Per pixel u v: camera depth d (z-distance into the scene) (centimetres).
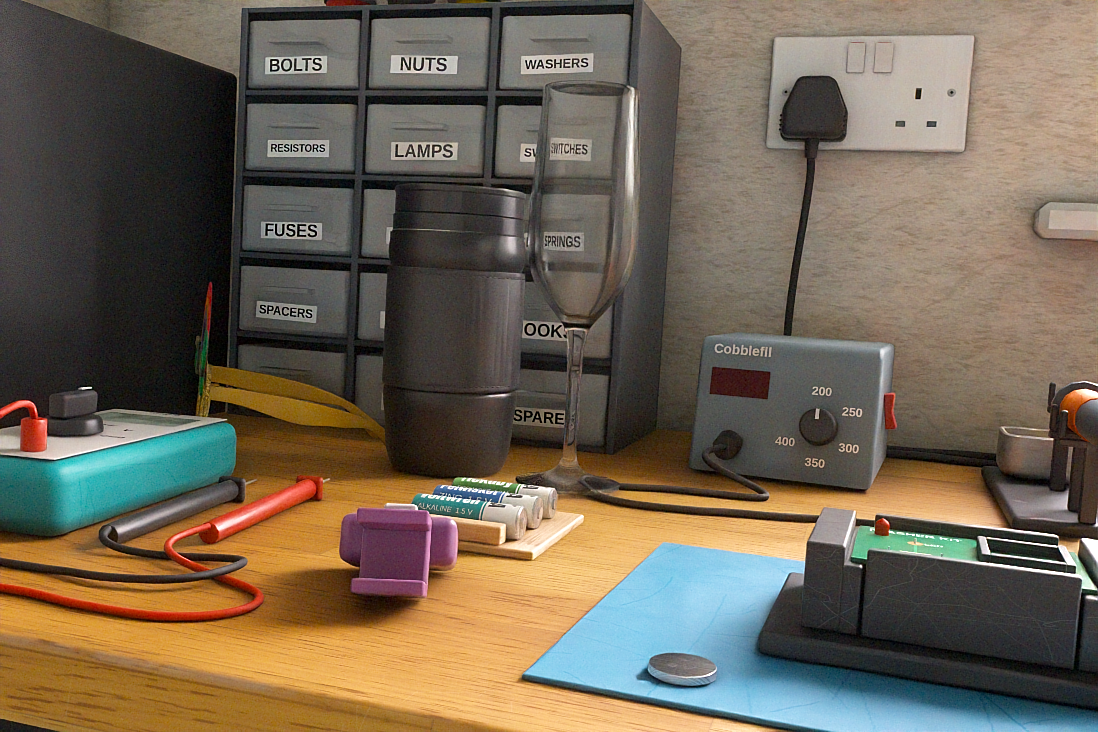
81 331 69.1
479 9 73.5
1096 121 77.8
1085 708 30.5
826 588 33.7
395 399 60.7
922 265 81.9
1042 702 31.0
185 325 79.4
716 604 38.7
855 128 82.0
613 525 51.2
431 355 59.2
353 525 38.5
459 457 60.1
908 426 82.9
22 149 63.2
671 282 87.8
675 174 87.2
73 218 67.6
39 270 65.2
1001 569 31.8
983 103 80.0
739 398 66.3
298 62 77.2
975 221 80.6
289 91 77.9
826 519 37.2
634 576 41.8
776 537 50.7
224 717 29.9
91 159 68.7
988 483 67.0
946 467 75.2
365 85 76.0
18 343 64.1
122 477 46.4
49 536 43.3
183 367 79.6
